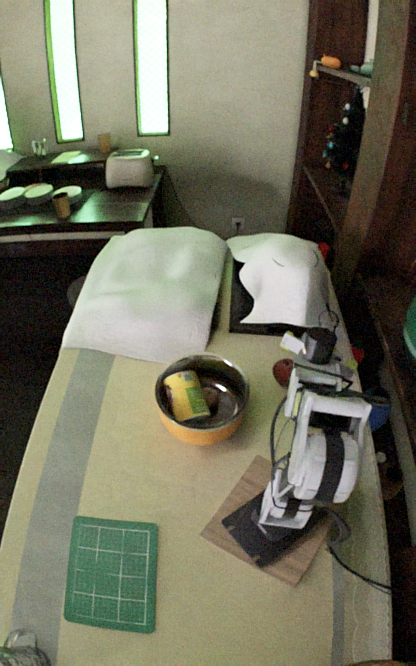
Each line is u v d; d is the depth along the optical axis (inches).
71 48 60.44
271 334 38.77
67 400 32.66
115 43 58.40
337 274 49.49
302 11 50.57
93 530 23.88
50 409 31.80
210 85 66.10
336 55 51.95
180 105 69.96
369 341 51.43
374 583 19.95
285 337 28.19
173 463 28.59
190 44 58.92
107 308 39.28
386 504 39.98
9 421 61.91
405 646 24.47
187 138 75.95
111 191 69.30
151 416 31.82
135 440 30.03
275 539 22.28
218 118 71.92
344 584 20.48
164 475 27.79
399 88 25.51
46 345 76.18
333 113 61.60
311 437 14.71
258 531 23.56
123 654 16.68
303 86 63.72
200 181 84.05
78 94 67.14
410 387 29.87
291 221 83.64
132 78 65.04
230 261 48.68
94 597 19.86
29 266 98.00
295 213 80.27
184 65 62.73
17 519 23.75
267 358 36.75
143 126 76.51
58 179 76.51
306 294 34.66
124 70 63.51
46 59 59.74
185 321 37.95
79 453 28.81
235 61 61.46
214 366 32.89
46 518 24.22
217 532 23.87
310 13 49.26
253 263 37.78
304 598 20.04
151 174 68.40
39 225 60.74
